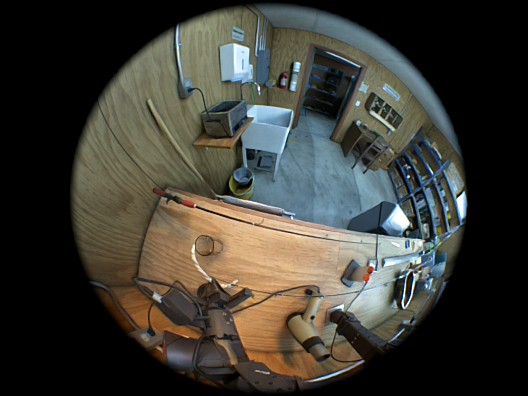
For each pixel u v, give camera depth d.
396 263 0.317
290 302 0.294
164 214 0.400
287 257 0.376
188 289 0.275
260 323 0.244
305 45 0.556
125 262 0.171
